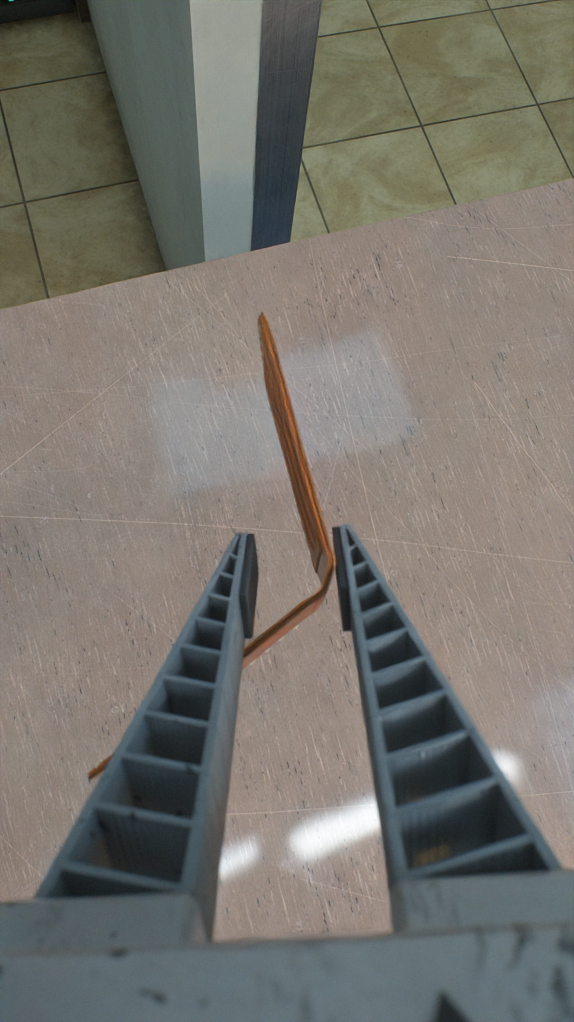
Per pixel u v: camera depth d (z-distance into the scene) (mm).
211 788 98
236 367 535
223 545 497
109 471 504
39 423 509
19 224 1366
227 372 533
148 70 779
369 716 107
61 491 497
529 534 520
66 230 1372
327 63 1542
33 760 449
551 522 524
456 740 100
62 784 447
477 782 92
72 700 461
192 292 549
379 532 510
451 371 550
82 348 528
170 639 477
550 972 50
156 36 651
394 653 128
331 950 54
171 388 526
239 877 441
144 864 96
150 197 1244
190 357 534
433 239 582
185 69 550
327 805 457
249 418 525
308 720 470
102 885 84
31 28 1497
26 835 437
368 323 555
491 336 562
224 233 717
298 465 172
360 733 471
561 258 588
